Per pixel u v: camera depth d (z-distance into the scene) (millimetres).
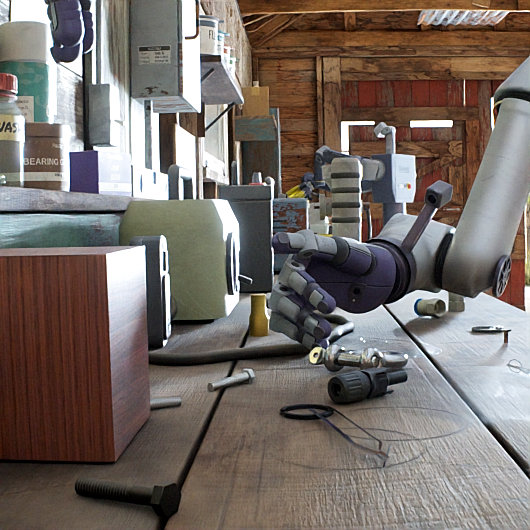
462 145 7086
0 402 417
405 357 657
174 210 951
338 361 650
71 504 358
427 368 662
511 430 466
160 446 453
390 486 377
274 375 649
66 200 862
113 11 1701
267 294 1293
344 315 1014
